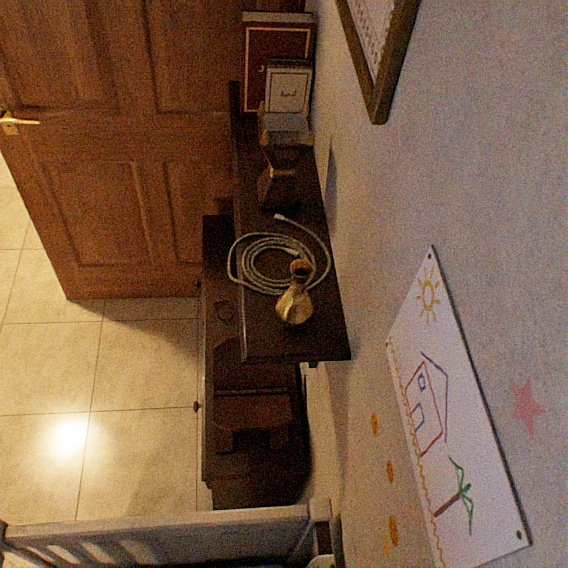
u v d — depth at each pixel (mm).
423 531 614
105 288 2342
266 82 1223
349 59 906
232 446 1378
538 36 373
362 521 891
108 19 1388
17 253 2533
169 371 2229
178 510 1907
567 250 348
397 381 682
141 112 1626
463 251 497
